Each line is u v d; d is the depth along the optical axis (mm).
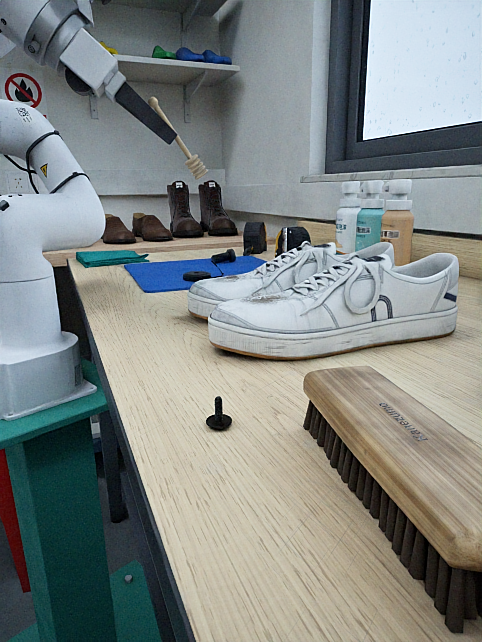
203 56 1604
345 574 201
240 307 457
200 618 181
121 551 1253
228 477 270
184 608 187
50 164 685
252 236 1170
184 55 1615
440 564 181
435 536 174
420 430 232
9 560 1228
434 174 908
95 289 792
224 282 576
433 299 490
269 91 1536
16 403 589
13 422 581
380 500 231
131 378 414
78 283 846
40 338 617
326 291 456
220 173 1989
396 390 278
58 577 698
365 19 1222
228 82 1845
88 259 1055
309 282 487
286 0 1369
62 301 1904
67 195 637
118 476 1317
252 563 208
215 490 258
